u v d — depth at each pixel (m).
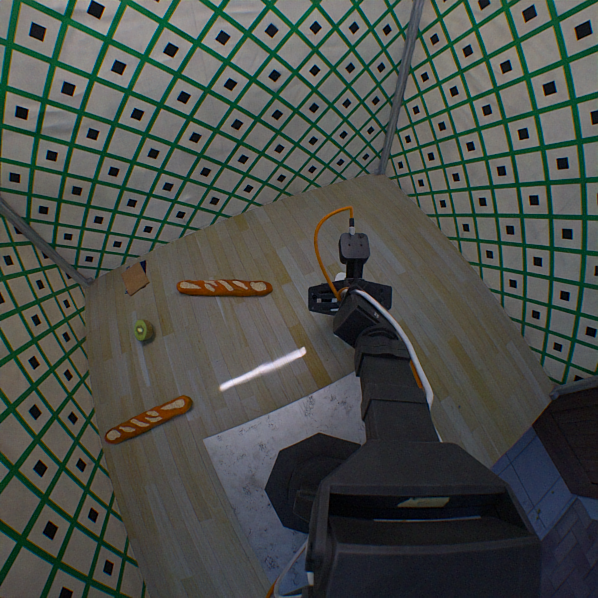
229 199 0.715
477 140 0.474
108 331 0.595
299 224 0.749
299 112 0.571
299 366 0.552
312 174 0.771
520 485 0.942
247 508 0.391
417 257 0.685
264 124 0.564
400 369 0.199
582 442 0.783
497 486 0.086
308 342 0.578
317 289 0.451
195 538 0.366
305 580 0.315
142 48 0.309
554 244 0.397
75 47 0.252
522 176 0.411
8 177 0.337
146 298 0.642
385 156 0.798
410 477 0.096
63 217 0.481
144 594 0.287
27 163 0.344
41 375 0.370
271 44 0.399
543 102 0.296
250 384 0.534
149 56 0.326
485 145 0.461
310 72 0.485
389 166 0.828
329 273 0.664
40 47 0.223
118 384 0.527
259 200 0.769
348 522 0.086
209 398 0.519
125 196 0.541
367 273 0.662
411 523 0.084
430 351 0.554
